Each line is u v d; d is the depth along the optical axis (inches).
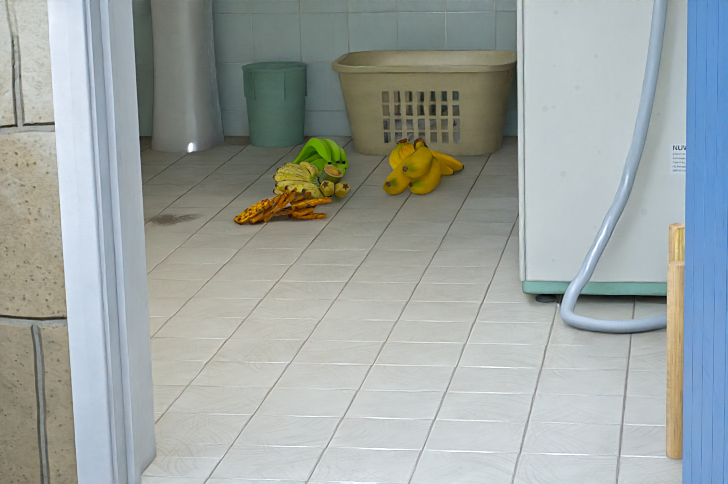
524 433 116.37
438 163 192.08
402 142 202.79
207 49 221.94
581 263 145.08
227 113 230.47
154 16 219.55
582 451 112.61
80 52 100.25
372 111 212.63
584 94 142.11
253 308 148.21
